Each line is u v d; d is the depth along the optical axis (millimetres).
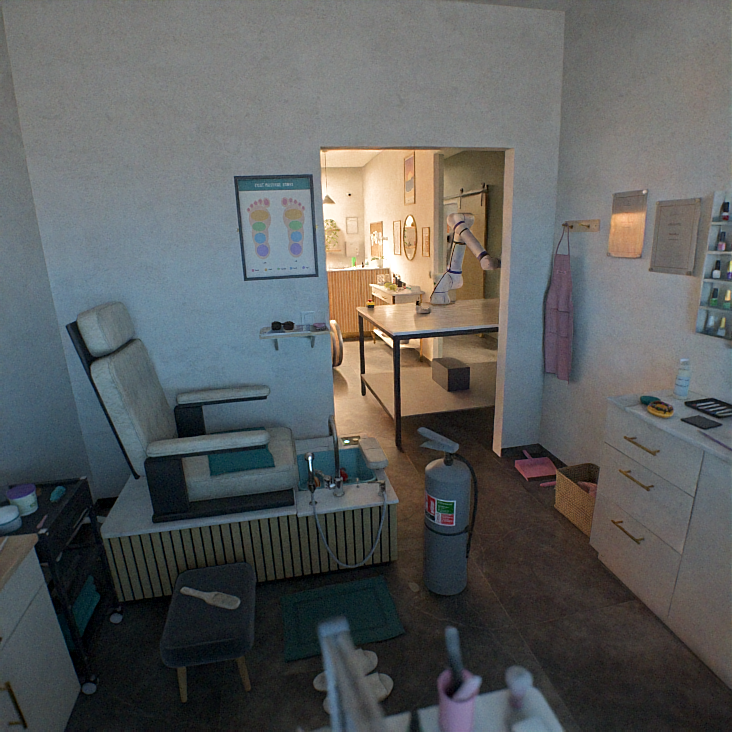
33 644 1299
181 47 2277
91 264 2470
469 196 7166
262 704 1589
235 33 2308
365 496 2177
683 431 1624
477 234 6882
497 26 2545
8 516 1444
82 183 2355
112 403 1887
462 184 7379
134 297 2561
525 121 2724
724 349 1850
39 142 2263
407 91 2550
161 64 2280
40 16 2114
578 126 2606
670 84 1961
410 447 3550
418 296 5639
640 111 2149
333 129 2530
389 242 7141
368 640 1837
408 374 4606
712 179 1822
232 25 2295
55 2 2111
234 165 2481
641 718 1469
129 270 2518
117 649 1821
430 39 2497
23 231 2210
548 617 1917
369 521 2151
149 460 1914
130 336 2153
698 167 1880
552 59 2654
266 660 1768
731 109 1701
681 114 1927
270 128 2466
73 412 2613
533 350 3157
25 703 1216
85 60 2206
